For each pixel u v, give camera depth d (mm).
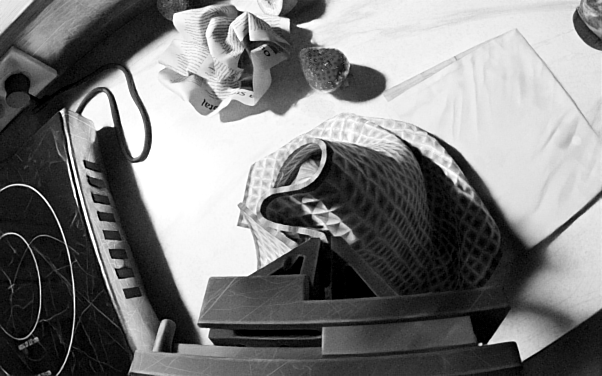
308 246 136
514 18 295
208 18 318
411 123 298
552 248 262
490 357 72
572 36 280
